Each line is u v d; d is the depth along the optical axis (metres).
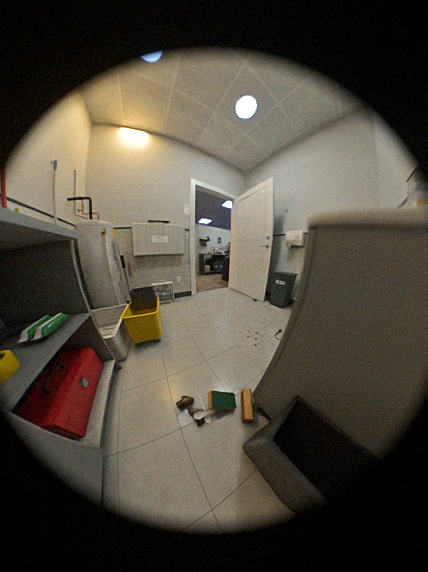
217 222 5.564
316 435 0.108
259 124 0.673
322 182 0.784
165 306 1.529
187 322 1.162
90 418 0.187
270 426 0.174
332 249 0.131
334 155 0.522
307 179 0.918
